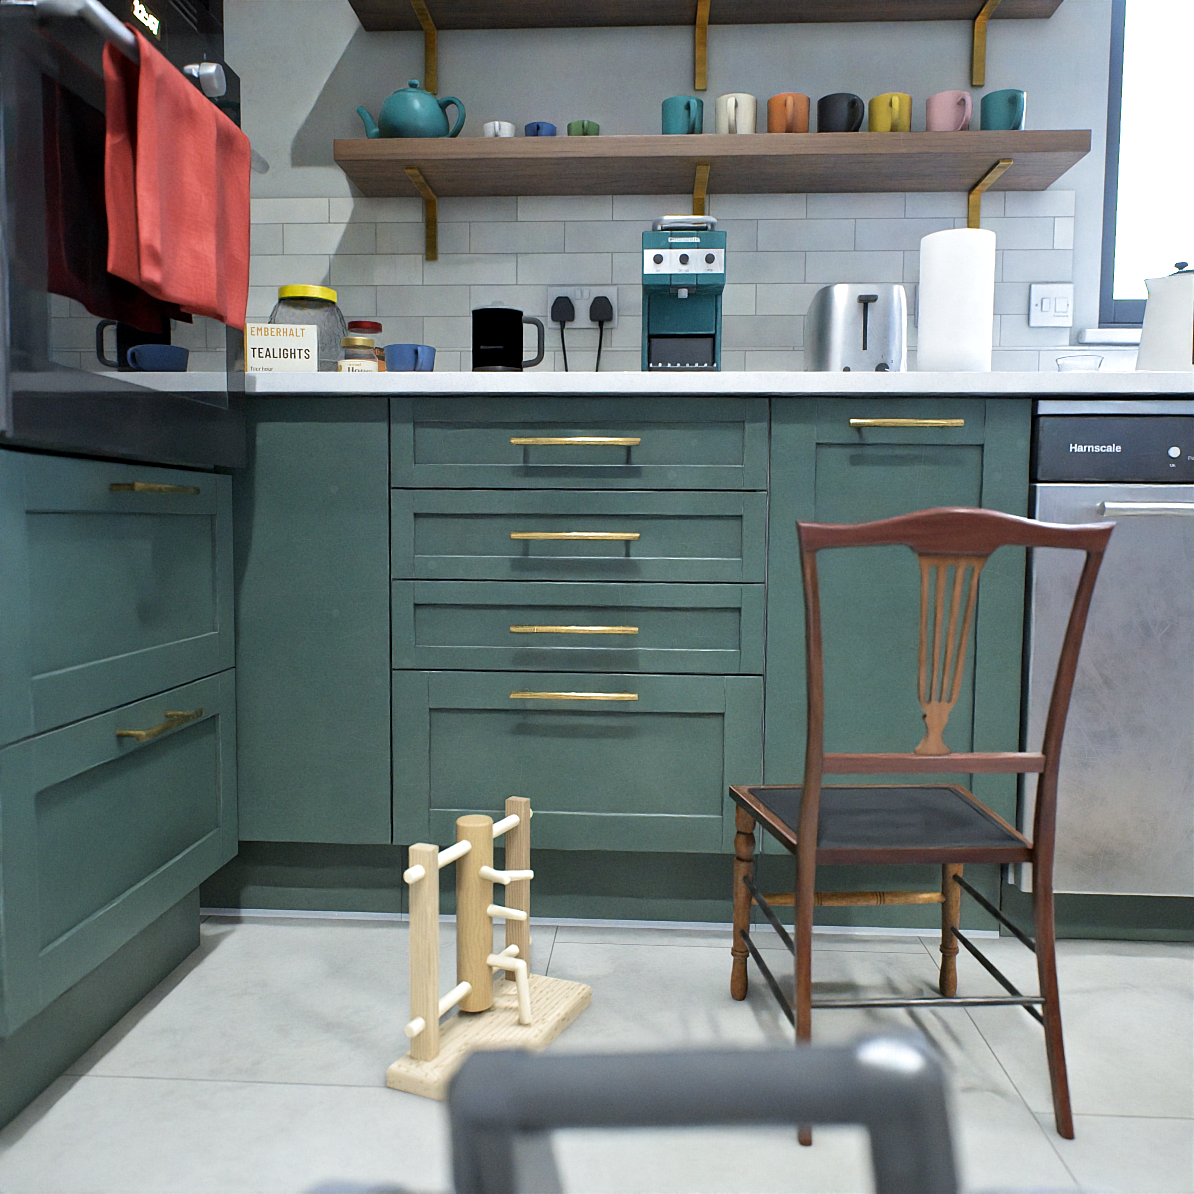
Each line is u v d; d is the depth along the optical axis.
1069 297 2.129
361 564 1.680
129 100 1.191
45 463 1.120
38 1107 1.211
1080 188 2.129
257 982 1.542
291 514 1.681
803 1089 0.452
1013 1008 1.478
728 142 1.935
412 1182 1.079
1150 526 1.591
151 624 1.379
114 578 1.282
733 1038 1.386
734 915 1.485
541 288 2.198
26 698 1.091
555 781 1.696
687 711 1.667
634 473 1.645
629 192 2.157
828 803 1.365
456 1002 1.326
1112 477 1.585
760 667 1.655
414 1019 1.257
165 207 1.204
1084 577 1.134
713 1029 1.410
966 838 1.238
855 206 2.149
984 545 1.116
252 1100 1.229
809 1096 0.451
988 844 1.221
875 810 1.328
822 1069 0.455
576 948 1.674
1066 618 1.608
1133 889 1.632
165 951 1.554
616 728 1.684
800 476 1.630
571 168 2.014
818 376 1.578
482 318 1.894
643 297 1.882
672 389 1.592
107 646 1.268
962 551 1.117
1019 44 2.116
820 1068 0.455
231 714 1.626
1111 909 1.720
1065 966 1.620
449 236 2.201
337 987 1.528
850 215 2.151
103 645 1.258
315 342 1.861
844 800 1.377
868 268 2.157
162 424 1.334
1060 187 2.131
